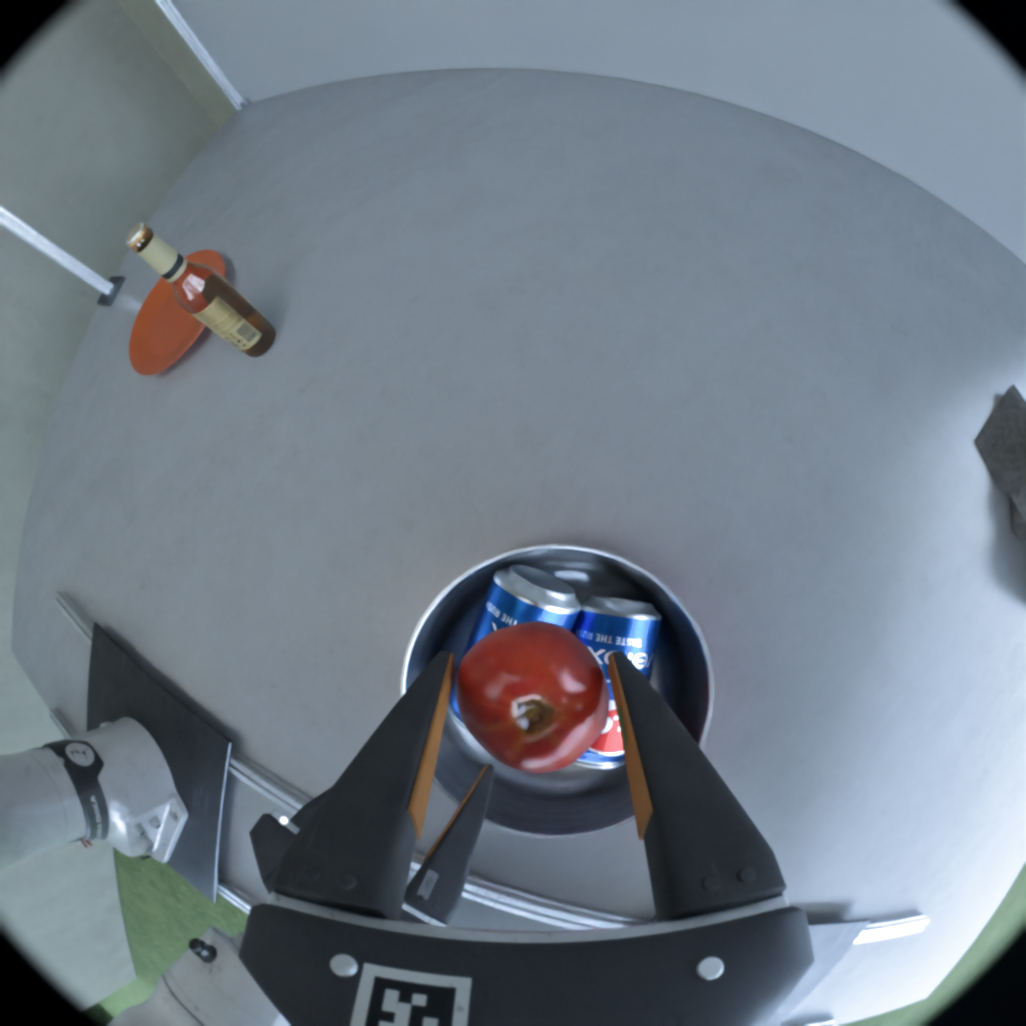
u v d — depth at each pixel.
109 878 1.165
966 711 0.292
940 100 0.231
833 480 0.365
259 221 0.527
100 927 0.954
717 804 0.099
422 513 0.414
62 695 0.456
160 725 0.392
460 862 0.210
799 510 0.366
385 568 0.410
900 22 0.162
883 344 0.375
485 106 0.508
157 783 0.355
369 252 0.478
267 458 0.449
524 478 0.406
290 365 0.465
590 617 0.302
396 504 0.419
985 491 0.329
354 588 0.411
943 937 0.201
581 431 0.406
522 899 0.323
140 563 0.459
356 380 0.448
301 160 0.544
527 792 0.322
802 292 0.398
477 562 0.400
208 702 0.415
